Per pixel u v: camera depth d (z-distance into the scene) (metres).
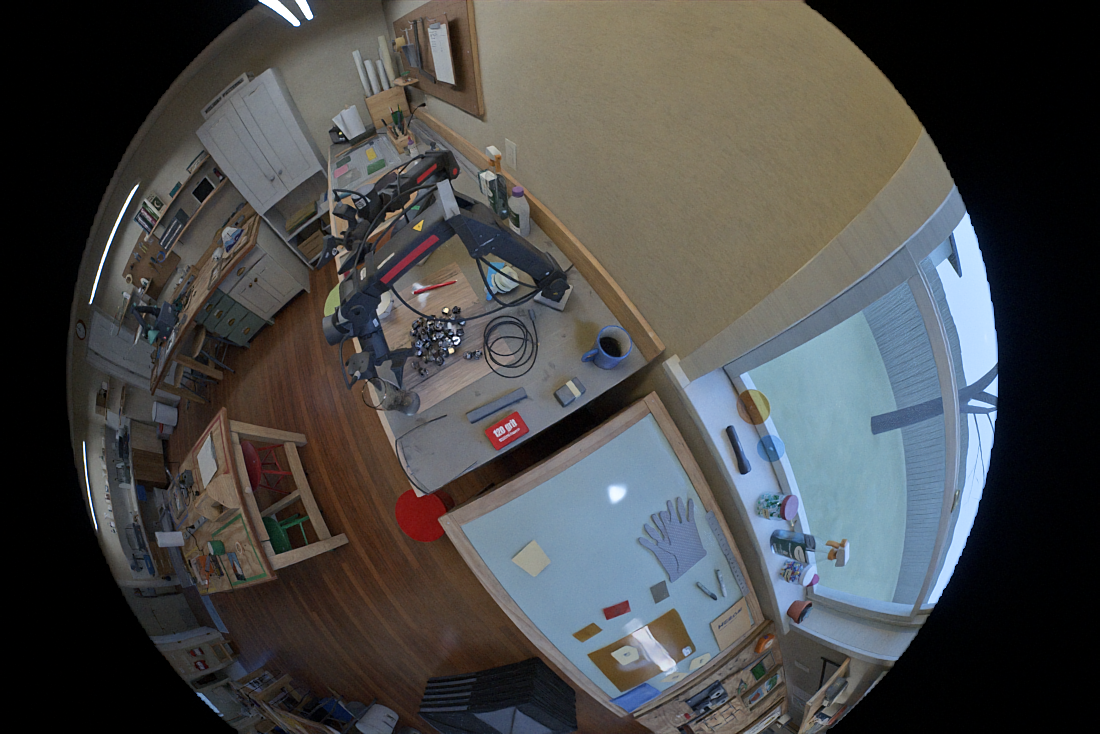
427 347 0.700
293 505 1.358
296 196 1.371
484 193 0.879
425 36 0.411
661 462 0.689
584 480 0.680
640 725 0.759
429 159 0.592
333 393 1.595
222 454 0.708
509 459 1.509
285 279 1.512
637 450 0.699
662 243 0.464
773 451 0.519
